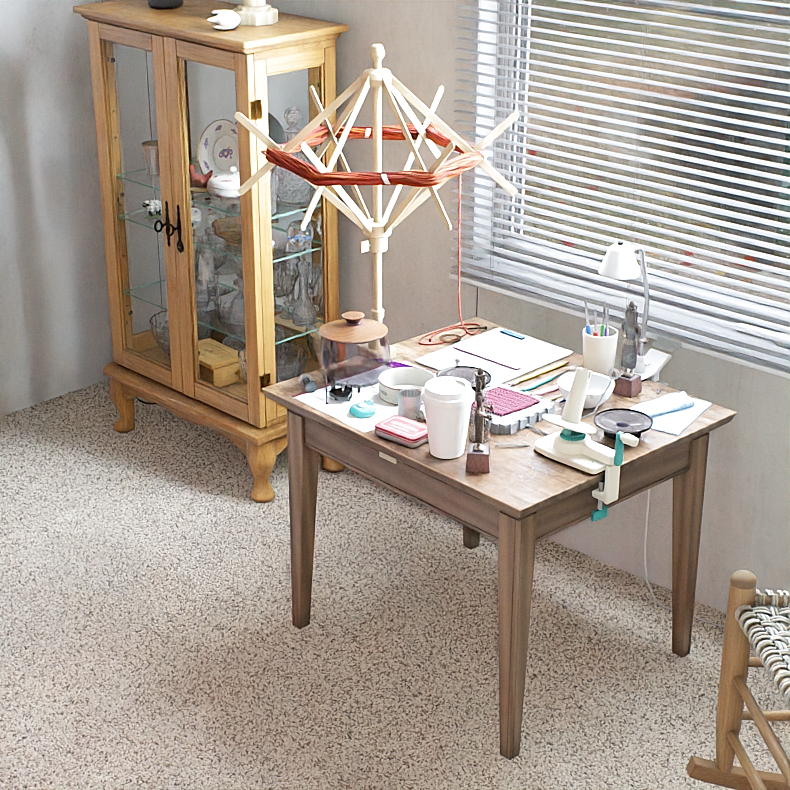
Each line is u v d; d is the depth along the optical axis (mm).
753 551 3147
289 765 2769
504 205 3432
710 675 3031
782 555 3101
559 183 3186
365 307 3721
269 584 3336
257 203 3412
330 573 3382
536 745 2822
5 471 3838
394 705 2934
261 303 3505
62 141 4045
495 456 2712
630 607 3257
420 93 3403
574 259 3215
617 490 2679
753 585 2505
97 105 3714
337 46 3534
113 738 2839
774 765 2768
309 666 3054
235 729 2866
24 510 3646
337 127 3087
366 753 2800
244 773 2751
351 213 3012
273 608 3249
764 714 2611
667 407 2870
